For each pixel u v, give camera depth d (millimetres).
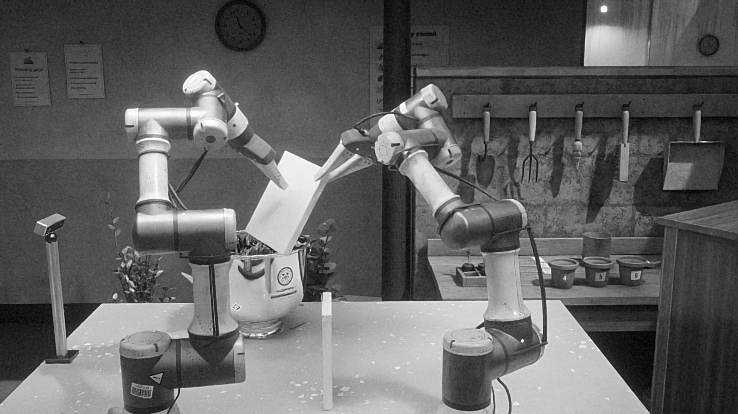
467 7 4232
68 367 1786
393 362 1809
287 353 1864
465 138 2979
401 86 2958
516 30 4264
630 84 2947
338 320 2089
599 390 1658
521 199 3035
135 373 1315
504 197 3032
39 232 1723
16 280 4513
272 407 1584
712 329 1856
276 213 1711
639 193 3039
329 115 4344
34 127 4326
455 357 1326
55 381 1711
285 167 1740
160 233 1290
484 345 1322
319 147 4381
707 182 2984
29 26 4209
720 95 2941
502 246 1391
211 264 1310
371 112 4336
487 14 4242
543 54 4294
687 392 1935
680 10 8941
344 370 1765
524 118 2967
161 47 4246
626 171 2935
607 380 1708
